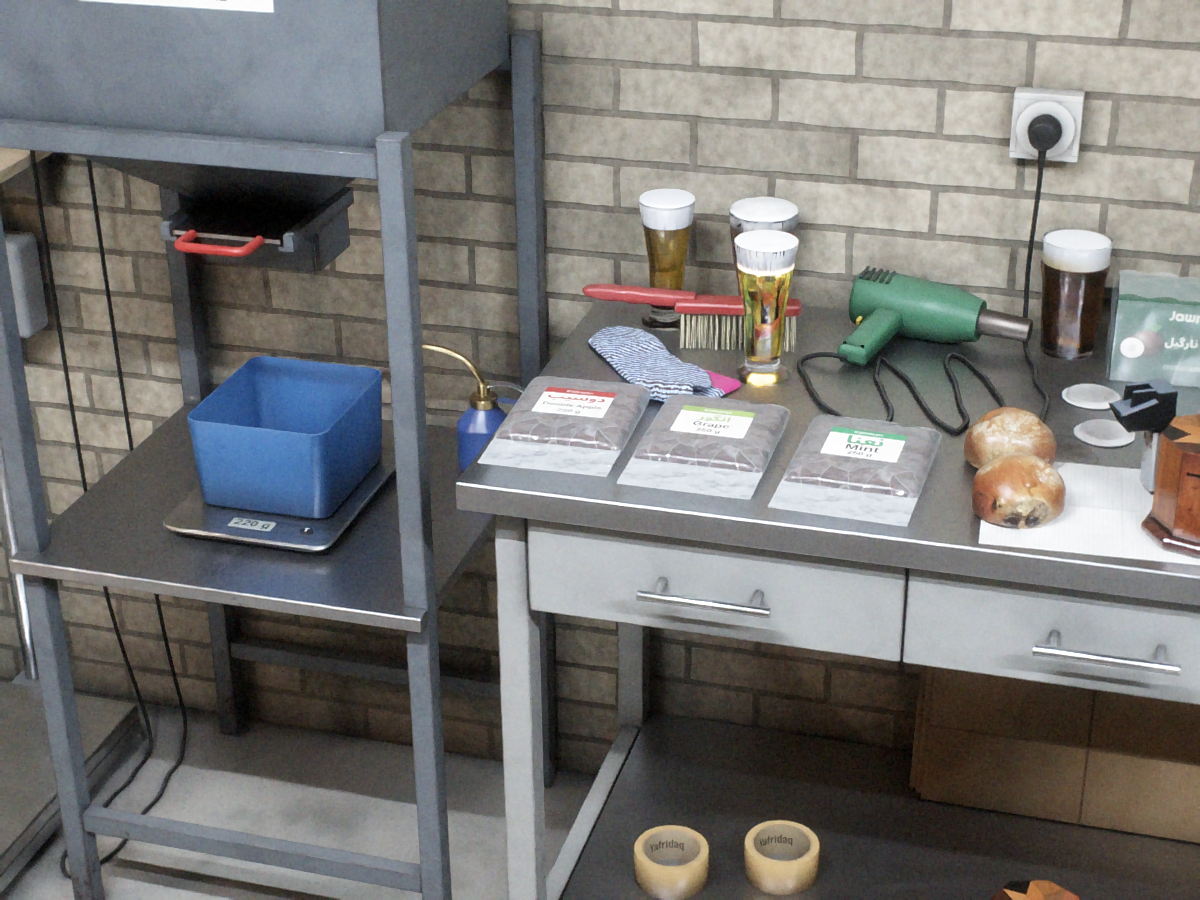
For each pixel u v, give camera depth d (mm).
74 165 2892
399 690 3143
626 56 2579
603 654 3001
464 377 2859
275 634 3166
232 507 2604
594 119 2630
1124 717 2681
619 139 2632
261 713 3246
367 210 2786
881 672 2875
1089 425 2292
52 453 3135
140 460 2790
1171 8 2360
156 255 2919
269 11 2159
